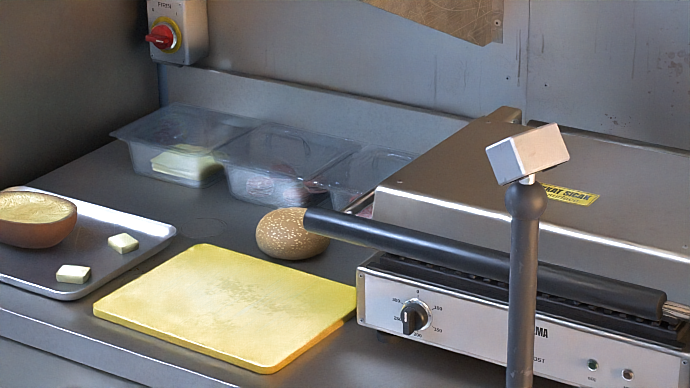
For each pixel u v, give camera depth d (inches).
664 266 59.65
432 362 67.07
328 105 90.13
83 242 78.97
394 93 88.12
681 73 77.73
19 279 73.49
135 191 85.54
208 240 79.31
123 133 95.51
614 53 79.42
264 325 69.55
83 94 91.41
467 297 64.56
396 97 88.14
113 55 93.08
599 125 81.44
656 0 77.05
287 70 91.88
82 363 70.59
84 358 70.37
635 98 79.68
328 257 77.17
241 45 93.17
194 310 71.04
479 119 73.61
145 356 68.01
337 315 70.34
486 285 64.47
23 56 86.21
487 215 63.60
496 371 66.24
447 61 85.33
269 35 91.68
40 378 73.30
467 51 84.37
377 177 86.83
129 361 68.69
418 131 87.20
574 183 66.06
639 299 54.80
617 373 61.63
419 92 87.13
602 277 55.95
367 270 67.10
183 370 66.90
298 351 67.57
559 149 36.88
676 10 76.65
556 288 56.50
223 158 88.09
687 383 59.99
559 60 81.38
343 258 77.03
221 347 67.70
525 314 38.46
